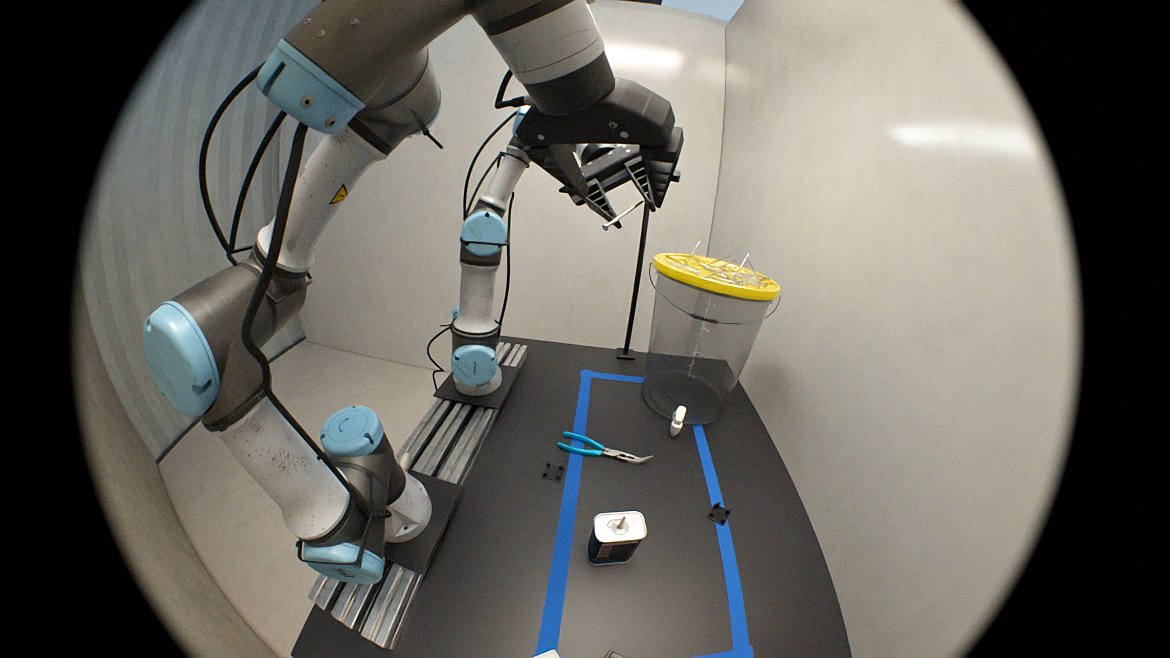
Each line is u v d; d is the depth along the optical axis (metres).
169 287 0.579
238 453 0.096
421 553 0.309
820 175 0.533
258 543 0.522
